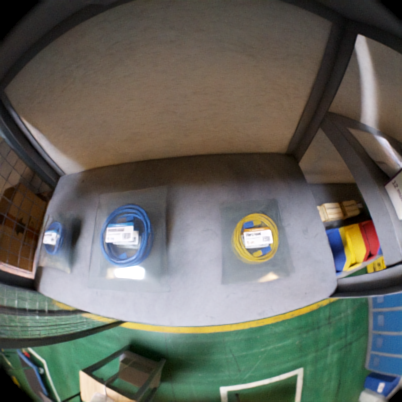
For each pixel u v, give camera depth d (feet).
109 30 0.402
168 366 2.605
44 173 1.269
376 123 0.973
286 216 1.165
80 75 0.600
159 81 0.826
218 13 0.434
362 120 1.002
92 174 1.403
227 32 0.553
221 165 1.415
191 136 1.304
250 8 0.387
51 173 1.262
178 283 0.937
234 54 0.691
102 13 0.270
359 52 0.416
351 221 1.751
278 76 0.812
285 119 1.155
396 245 0.425
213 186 1.302
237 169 1.392
